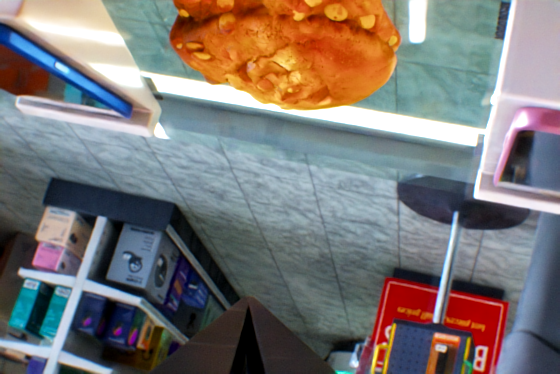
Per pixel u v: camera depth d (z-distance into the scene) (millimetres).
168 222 3860
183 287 4324
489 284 3795
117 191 3960
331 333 5717
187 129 542
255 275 4768
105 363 4217
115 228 4035
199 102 523
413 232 3418
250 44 347
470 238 3310
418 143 495
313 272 4384
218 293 4888
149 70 2666
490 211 2922
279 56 346
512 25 298
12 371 7182
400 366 2651
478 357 3680
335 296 4735
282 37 340
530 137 302
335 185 3163
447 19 1984
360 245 3757
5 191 4522
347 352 5698
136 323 3819
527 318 1911
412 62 2206
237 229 4026
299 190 3314
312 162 3015
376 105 2484
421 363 2637
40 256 3941
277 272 4578
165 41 2458
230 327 171
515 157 345
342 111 499
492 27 1965
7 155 3906
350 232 3626
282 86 360
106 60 415
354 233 3625
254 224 3881
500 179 408
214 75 382
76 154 3625
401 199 3063
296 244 4000
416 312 3798
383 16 339
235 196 3584
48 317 3777
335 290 4611
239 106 513
